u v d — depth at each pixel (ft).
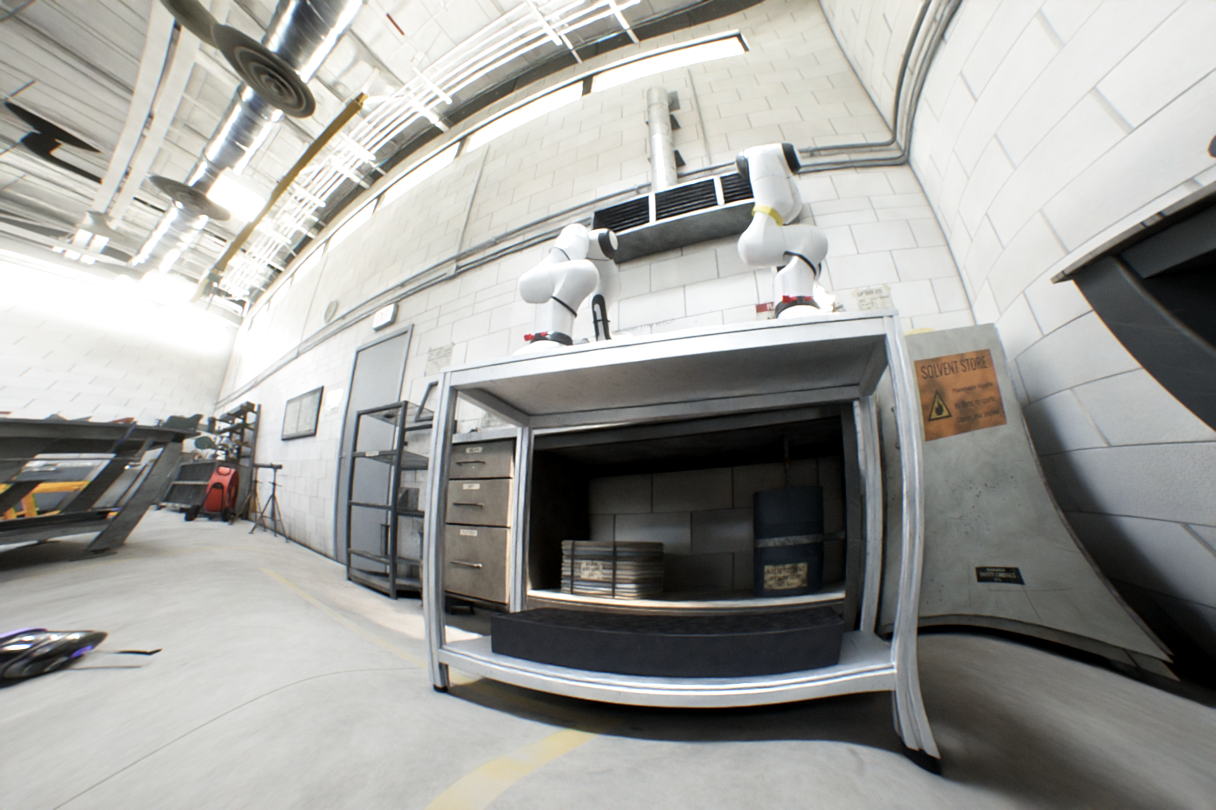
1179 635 3.211
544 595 5.318
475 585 5.646
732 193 8.053
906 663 1.810
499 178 12.343
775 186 3.568
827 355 3.174
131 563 5.998
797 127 8.097
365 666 2.850
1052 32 3.417
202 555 6.373
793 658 2.311
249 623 3.224
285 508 13.880
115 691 2.408
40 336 21.997
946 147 4.814
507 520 5.713
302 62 10.316
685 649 2.588
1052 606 3.038
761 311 7.351
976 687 2.353
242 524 13.642
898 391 2.378
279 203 20.996
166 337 25.061
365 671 2.724
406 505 8.814
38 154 17.302
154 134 14.358
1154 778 1.994
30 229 22.681
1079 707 2.372
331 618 4.151
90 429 6.935
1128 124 2.924
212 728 1.907
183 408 25.329
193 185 14.378
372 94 15.254
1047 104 3.375
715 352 2.913
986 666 2.651
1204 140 2.644
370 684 2.471
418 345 11.520
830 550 5.744
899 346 2.458
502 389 4.035
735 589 6.057
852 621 3.514
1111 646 2.961
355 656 3.034
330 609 4.619
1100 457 3.237
